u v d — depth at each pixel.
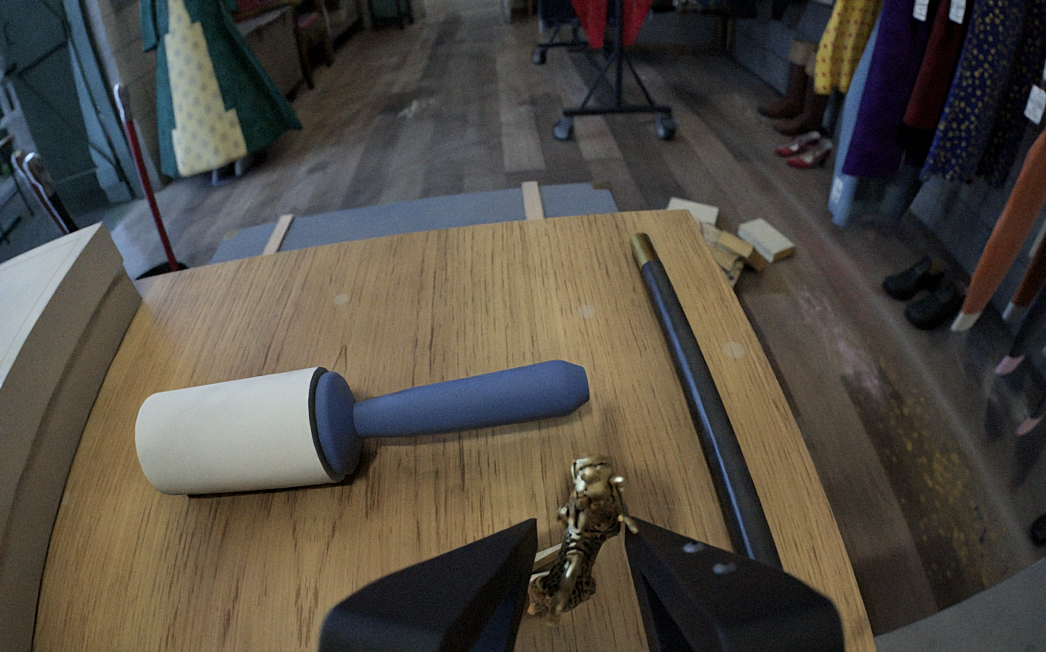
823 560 0.185
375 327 0.298
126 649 0.151
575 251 0.340
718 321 0.289
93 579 0.173
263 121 2.111
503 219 0.936
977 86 0.835
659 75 2.906
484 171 2.047
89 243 0.264
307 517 0.212
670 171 1.995
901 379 1.198
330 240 0.927
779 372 1.251
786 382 1.228
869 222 1.736
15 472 0.167
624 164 2.045
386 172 2.109
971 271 1.483
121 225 2.097
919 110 0.975
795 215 1.763
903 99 1.049
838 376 1.228
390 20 4.348
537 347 0.282
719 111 2.478
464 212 0.961
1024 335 0.782
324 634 0.061
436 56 3.448
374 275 0.333
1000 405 1.086
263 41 2.363
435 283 0.324
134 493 0.214
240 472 0.191
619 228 0.357
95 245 0.272
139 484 0.218
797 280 1.502
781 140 2.236
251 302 0.322
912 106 0.982
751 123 2.374
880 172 1.224
